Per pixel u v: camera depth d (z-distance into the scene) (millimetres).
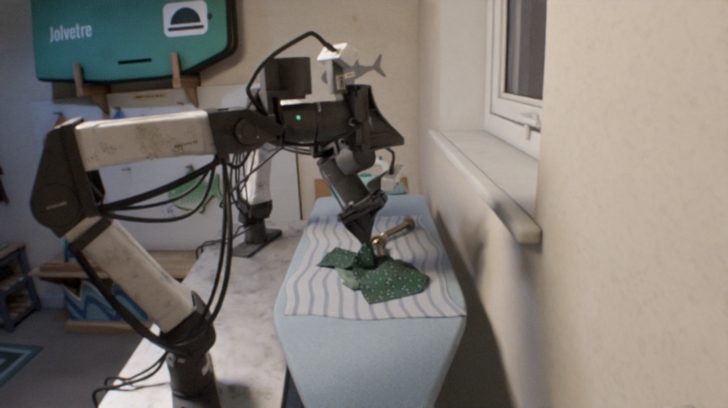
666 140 312
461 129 1468
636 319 357
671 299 309
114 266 543
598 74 412
